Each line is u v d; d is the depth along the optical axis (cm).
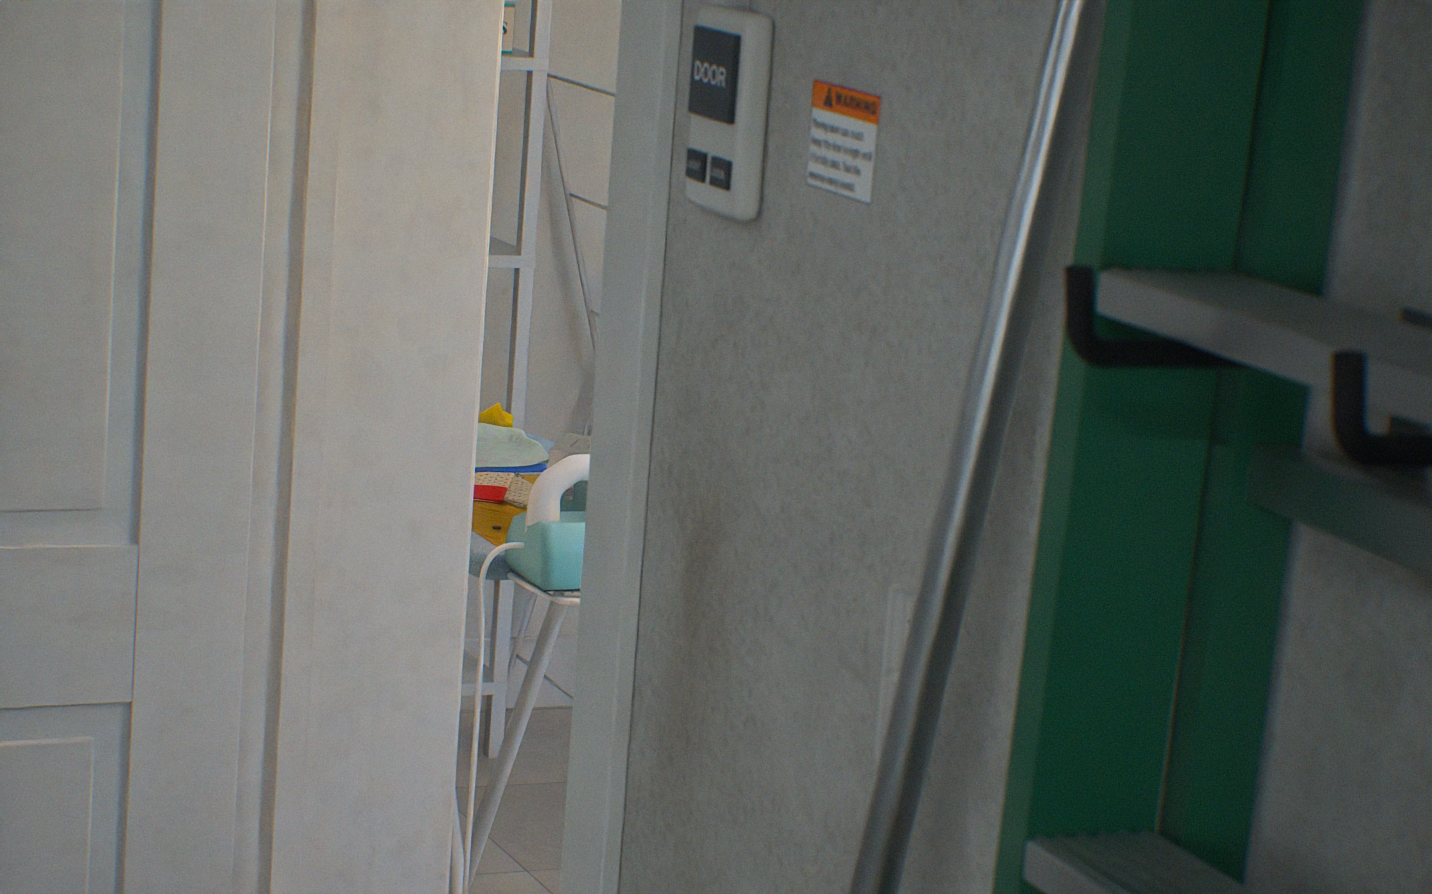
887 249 221.6
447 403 361.4
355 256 354.1
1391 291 171.6
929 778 216.7
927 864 217.4
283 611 358.2
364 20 349.4
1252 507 174.9
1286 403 174.1
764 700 239.2
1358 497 165.5
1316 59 169.7
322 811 365.2
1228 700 177.3
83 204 336.2
